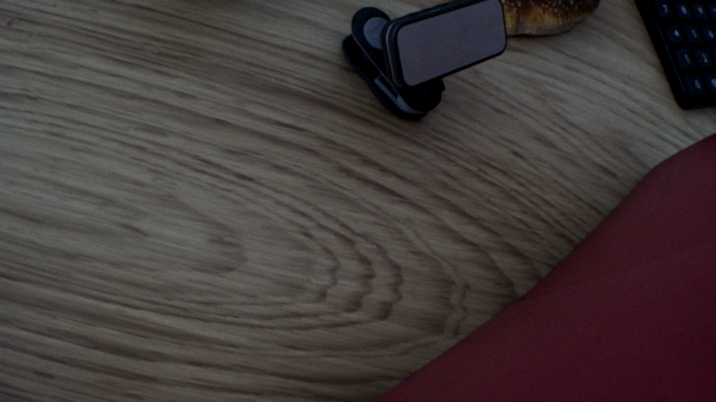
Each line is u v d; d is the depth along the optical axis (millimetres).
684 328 117
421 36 220
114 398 206
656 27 340
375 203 258
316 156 255
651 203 244
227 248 234
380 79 265
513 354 179
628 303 155
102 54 238
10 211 211
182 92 244
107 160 228
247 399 221
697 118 343
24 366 199
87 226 219
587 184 298
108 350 210
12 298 203
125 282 218
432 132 276
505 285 267
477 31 235
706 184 207
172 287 223
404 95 255
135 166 231
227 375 221
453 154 276
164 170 234
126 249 222
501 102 293
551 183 290
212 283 229
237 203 240
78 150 225
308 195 250
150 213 228
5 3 229
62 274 212
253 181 244
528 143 292
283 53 263
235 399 220
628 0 350
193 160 239
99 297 214
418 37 220
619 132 315
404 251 256
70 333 207
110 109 233
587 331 156
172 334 219
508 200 279
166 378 214
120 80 237
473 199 274
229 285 230
